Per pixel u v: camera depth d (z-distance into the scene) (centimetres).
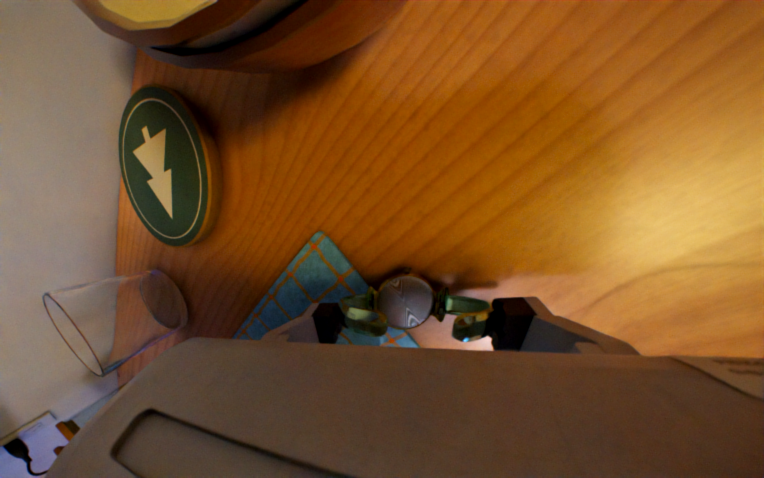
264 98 10.1
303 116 9.9
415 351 5.6
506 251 9.1
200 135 11.0
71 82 10.7
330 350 6.4
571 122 6.3
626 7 5.0
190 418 5.5
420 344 13.2
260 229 14.0
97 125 13.3
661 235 6.5
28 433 35.2
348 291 13.1
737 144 5.3
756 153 5.3
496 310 8.0
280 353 6.9
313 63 6.3
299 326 10.0
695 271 6.5
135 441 5.5
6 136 10.4
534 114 6.6
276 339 9.1
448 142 8.2
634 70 5.3
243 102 10.6
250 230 14.4
